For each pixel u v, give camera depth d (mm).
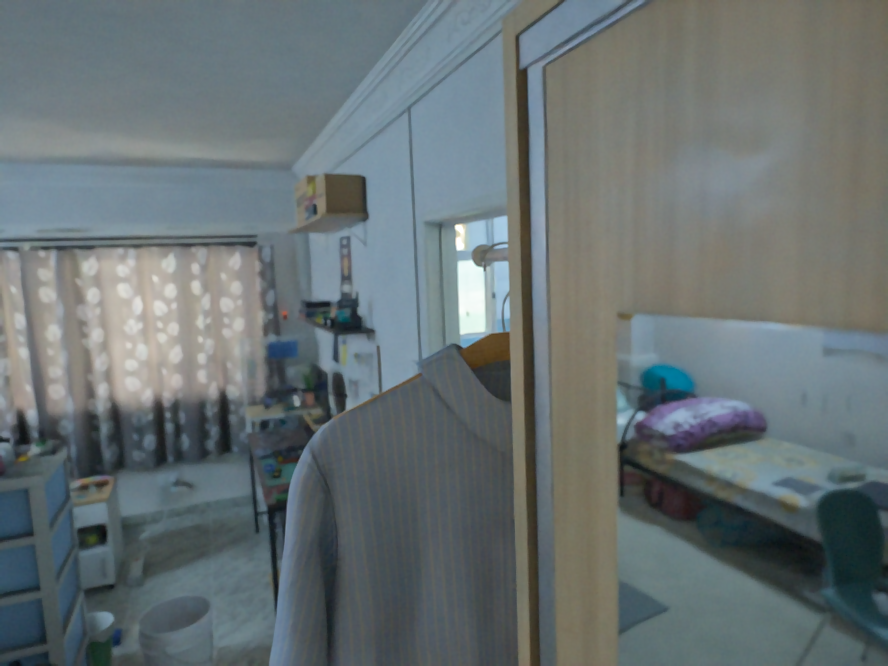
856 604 210
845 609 214
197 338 4279
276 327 4465
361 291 3185
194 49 1982
